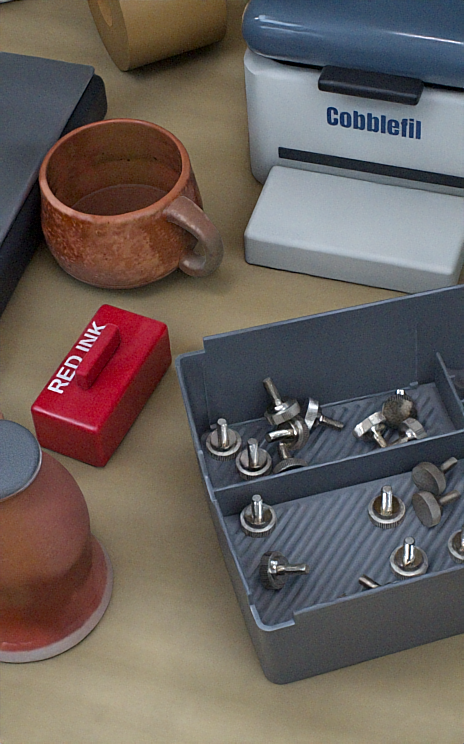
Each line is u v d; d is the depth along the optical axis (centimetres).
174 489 94.8
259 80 102.4
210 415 95.9
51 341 102.4
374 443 95.6
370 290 103.5
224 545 86.5
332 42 98.5
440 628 86.5
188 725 85.5
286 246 102.9
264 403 96.1
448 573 81.7
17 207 103.0
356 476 93.4
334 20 98.3
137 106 115.4
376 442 94.6
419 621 85.1
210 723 85.5
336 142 104.2
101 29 118.5
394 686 86.2
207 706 86.1
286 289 104.0
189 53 118.7
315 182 105.7
